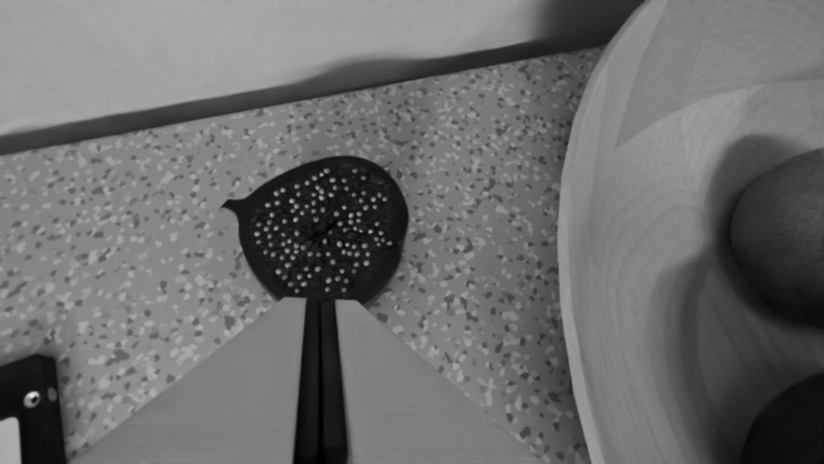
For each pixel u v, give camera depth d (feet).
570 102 0.669
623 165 0.499
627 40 0.383
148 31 0.533
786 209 0.457
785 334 0.516
